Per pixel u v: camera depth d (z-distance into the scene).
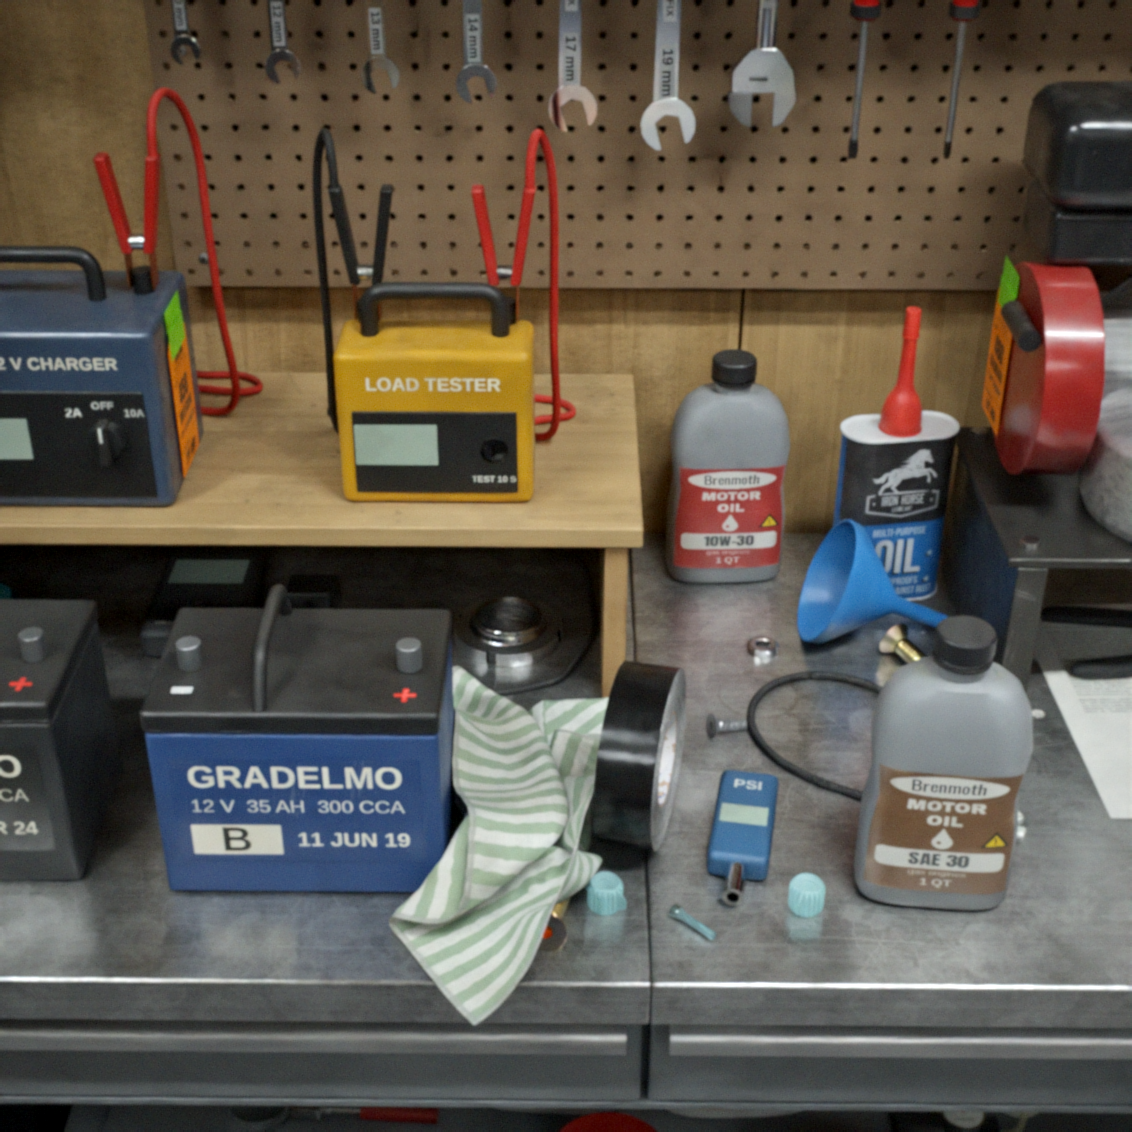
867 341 1.519
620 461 1.379
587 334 1.519
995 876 1.145
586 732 1.335
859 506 1.454
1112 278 1.454
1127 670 1.400
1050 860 1.212
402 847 1.158
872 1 1.287
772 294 1.497
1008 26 1.344
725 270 1.454
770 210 1.425
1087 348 1.257
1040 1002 1.111
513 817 1.171
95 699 1.224
